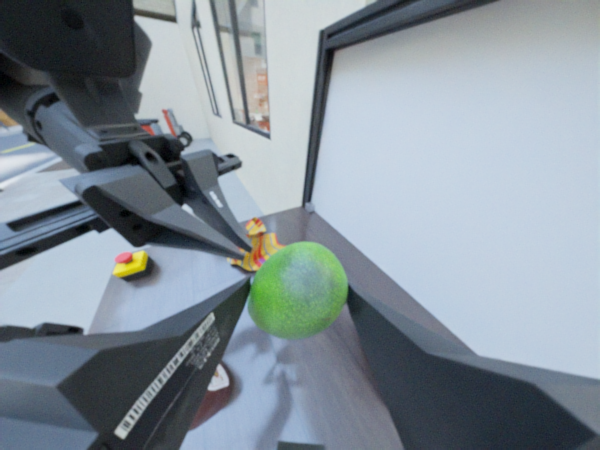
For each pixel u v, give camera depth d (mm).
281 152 989
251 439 231
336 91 428
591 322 191
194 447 223
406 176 343
